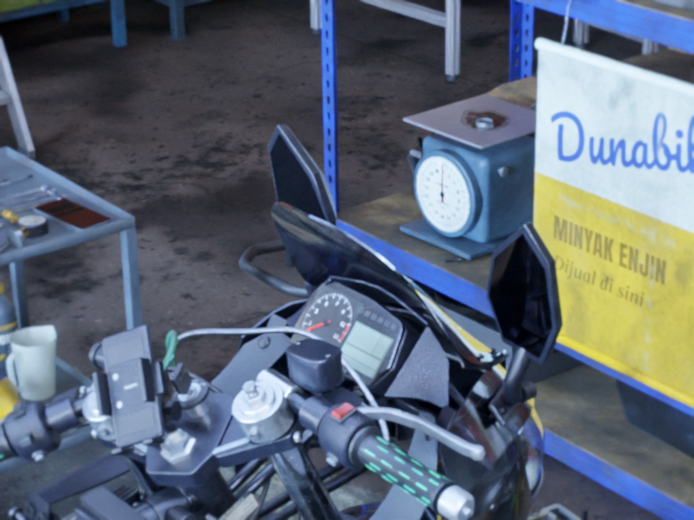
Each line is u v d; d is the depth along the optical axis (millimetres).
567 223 3361
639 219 3201
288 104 5748
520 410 2065
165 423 1952
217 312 4296
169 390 3927
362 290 2137
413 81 5949
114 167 5235
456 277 3722
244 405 1902
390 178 5114
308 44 6367
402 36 6441
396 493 1967
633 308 3276
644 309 3253
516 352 1982
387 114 5639
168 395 3905
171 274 4510
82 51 6331
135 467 2044
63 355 4095
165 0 6430
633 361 3315
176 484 1939
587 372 3844
